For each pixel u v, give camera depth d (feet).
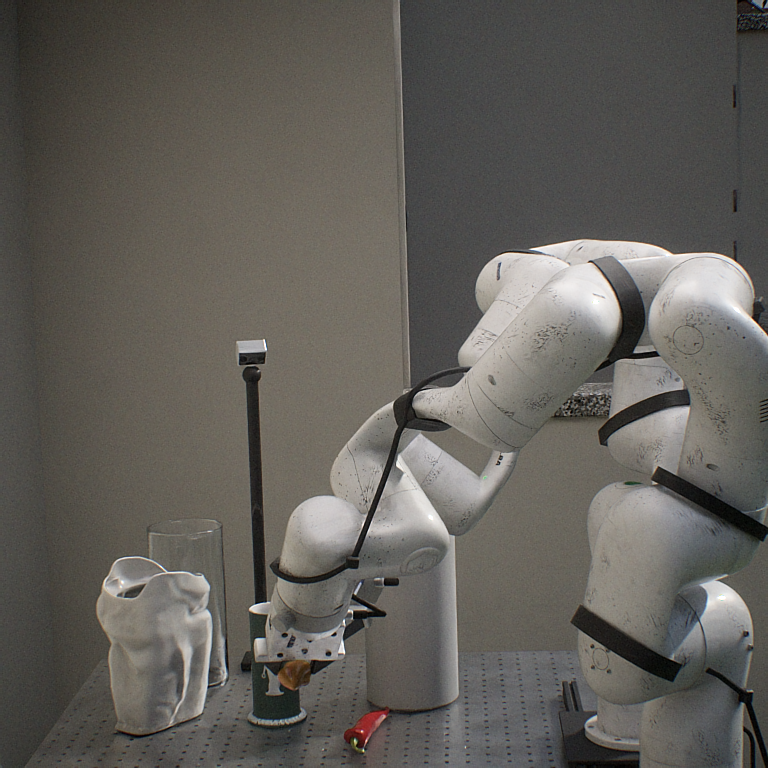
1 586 9.339
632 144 15.807
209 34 10.197
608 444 6.588
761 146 15.876
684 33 15.677
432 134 15.794
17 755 9.603
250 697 7.636
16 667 9.645
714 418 4.693
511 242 15.924
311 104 10.252
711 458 4.742
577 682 7.709
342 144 10.283
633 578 4.681
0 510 9.369
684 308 4.564
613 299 4.912
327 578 5.012
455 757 6.778
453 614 7.433
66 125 10.266
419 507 5.127
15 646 9.636
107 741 7.098
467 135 15.795
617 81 15.733
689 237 15.919
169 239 10.355
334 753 6.867
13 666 9.571
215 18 10.185
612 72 15.722
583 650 4.875
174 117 10.261
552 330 4.767
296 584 5.117
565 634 10.745
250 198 10.324
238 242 10.358
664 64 15.713
